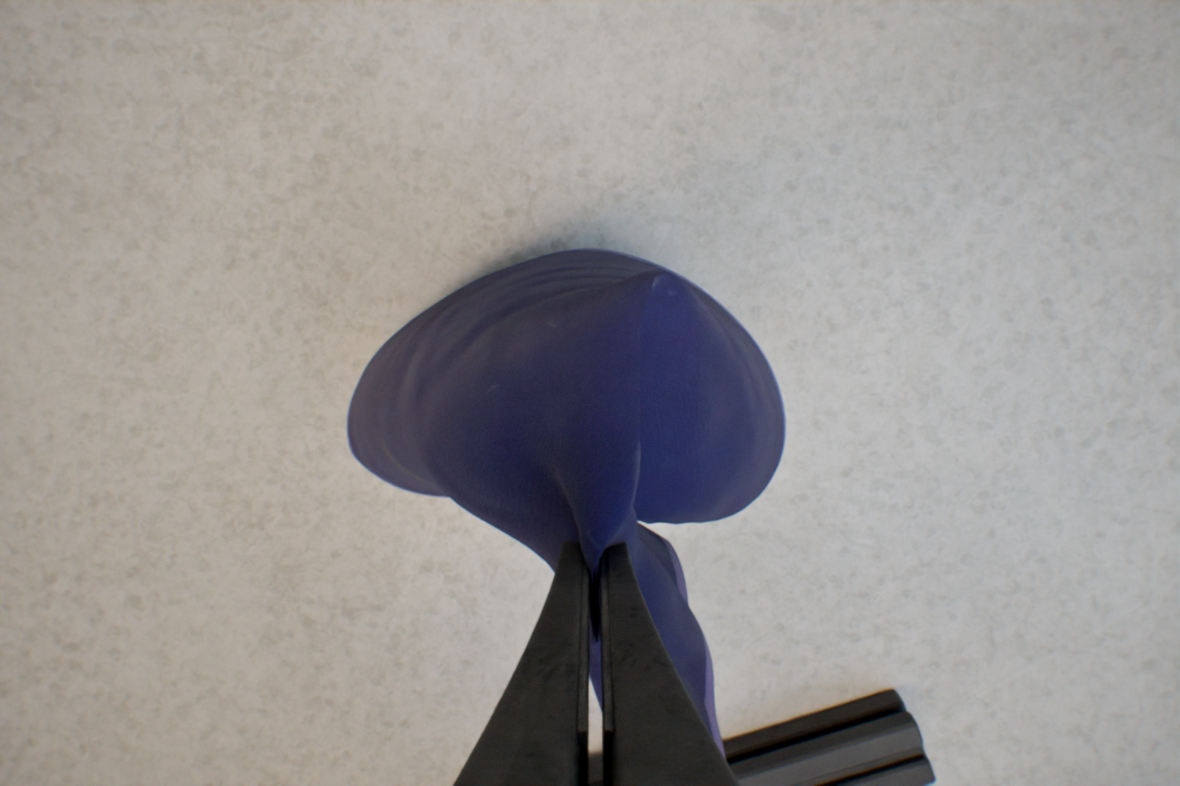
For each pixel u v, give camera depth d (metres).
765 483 0.224
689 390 0.163
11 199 0.362
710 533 0.370
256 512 0.376
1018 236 0.349
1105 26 0.337
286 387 0.368
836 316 0.356
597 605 0.135
